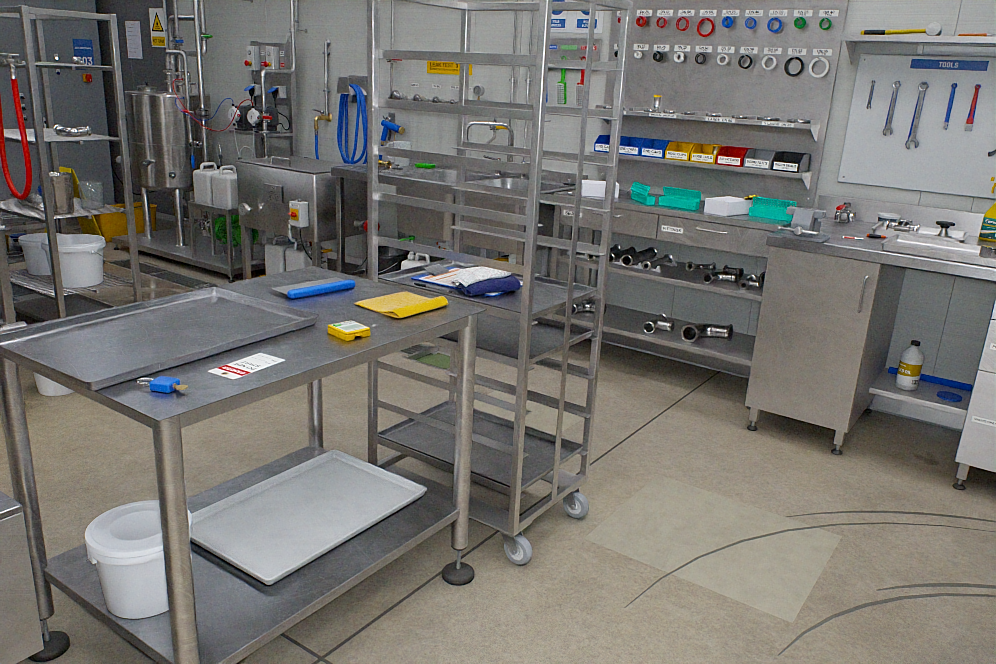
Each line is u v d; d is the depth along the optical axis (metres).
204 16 6.085
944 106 3.533
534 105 2.089
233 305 2.125
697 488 3.095
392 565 2.517
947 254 3.004
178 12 6.416
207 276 5.743
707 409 3.855
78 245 4.005
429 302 2.181
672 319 4.434
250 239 5.663
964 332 3.700
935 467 3.376
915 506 3.047
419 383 3.988
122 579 1.796
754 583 2.521
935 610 2.436
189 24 6.372
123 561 1.765
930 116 3.573
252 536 2.181
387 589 2.400
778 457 3.392
